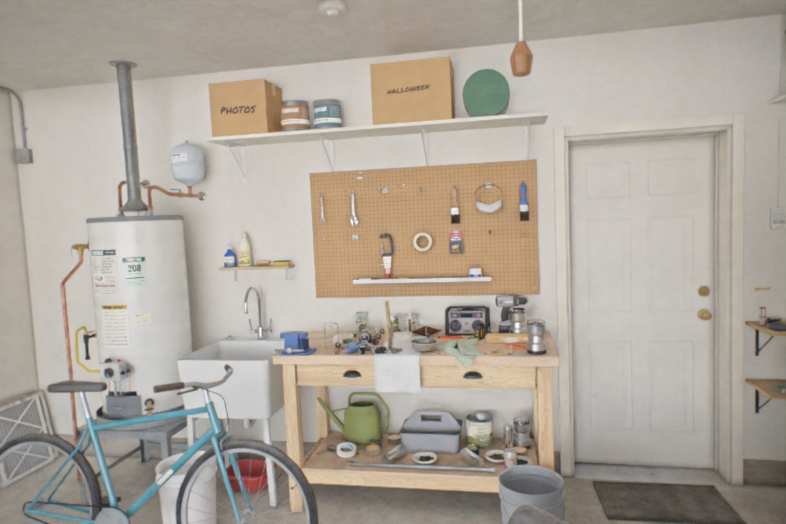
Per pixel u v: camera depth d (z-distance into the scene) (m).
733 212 3.090
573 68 3.196
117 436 3.221
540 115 2.956
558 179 3.248
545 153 3.264
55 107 3.844
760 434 3.178
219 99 3.315
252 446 2.431
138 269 3.191
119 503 3.304
